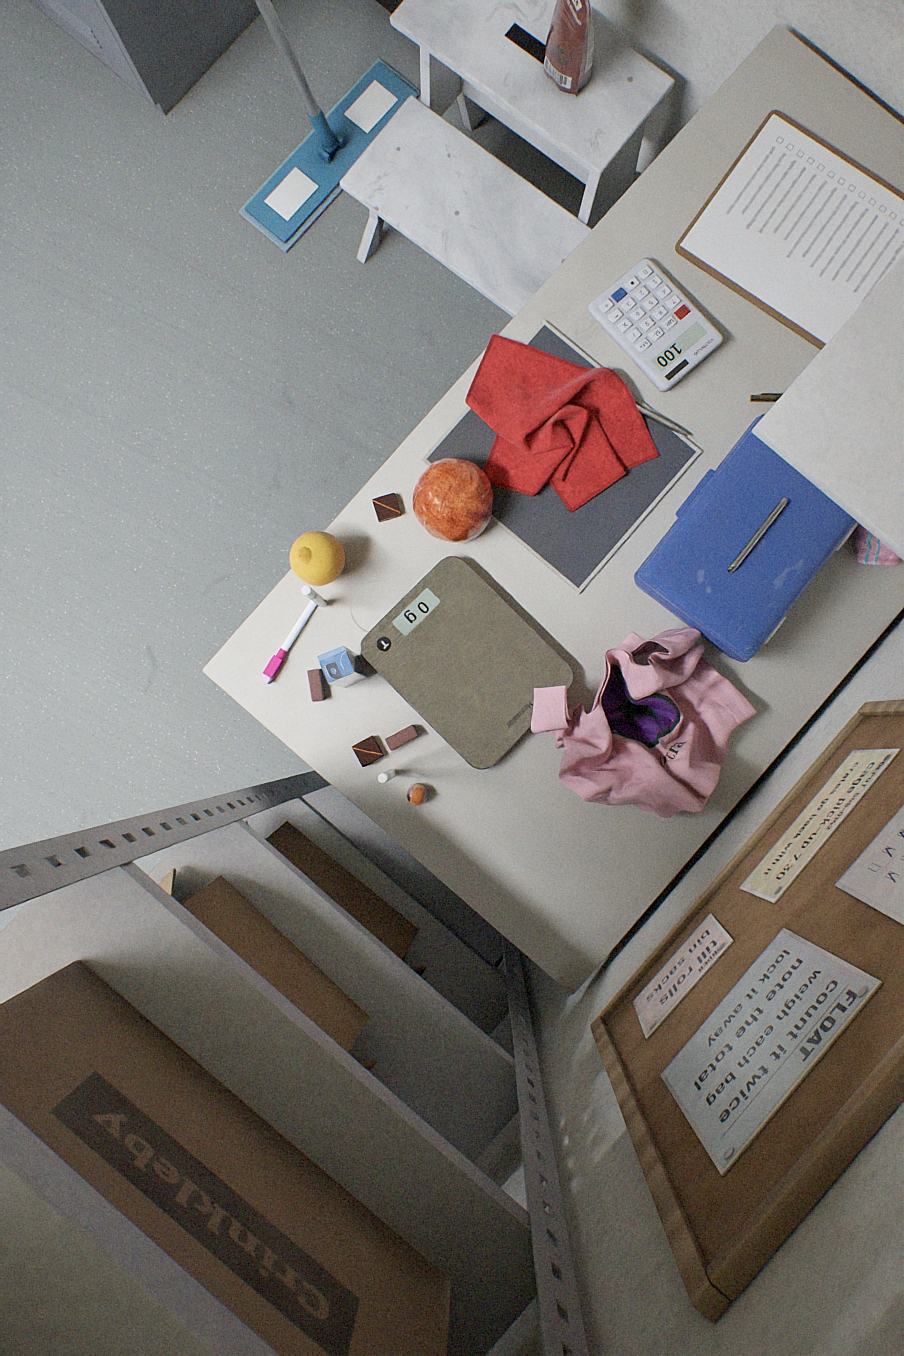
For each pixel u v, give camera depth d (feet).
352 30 7.225
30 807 6.953
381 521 4.591
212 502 7.055
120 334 7.118
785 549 4.310
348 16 7.231
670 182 4.670
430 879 6.464
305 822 5.147
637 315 4.580
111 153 7.185
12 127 7.198
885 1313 1.648
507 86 5.508
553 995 4.977
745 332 4.633
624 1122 3.115
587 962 4.492
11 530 7.050
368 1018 3.743
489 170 6.327
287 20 7.231
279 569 7.030
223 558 7.035
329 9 7.234
